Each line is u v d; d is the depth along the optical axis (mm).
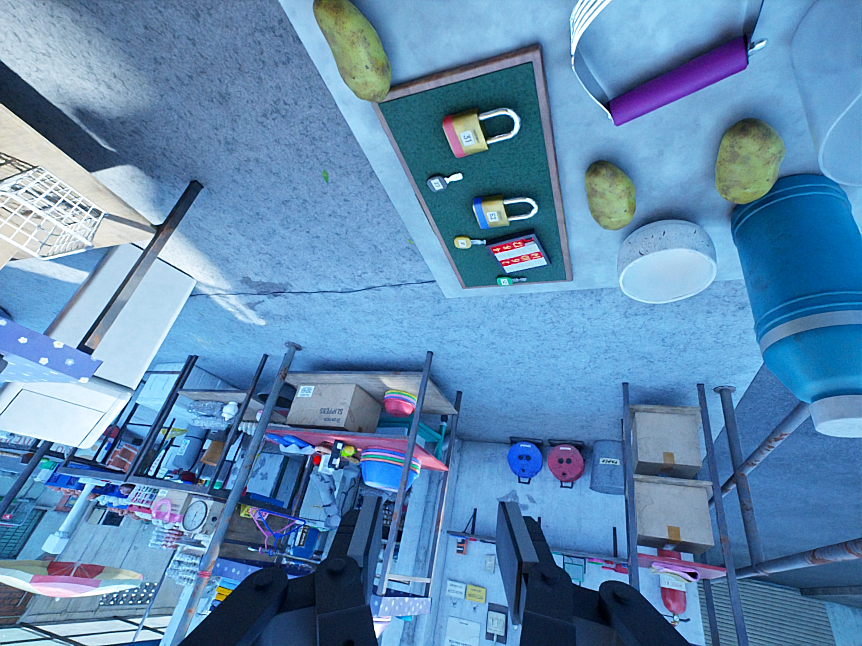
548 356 2134
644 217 577
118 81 1178
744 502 1837
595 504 3141
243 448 4576
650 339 1838
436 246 705
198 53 1064
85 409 1679
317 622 98
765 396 2108
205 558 2114
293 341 2518
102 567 7180
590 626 111
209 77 1115
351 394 2474
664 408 2106
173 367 3220
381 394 2593
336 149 1245
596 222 599
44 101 1287
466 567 3219
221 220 1631
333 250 1676
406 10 409
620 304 1659
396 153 542
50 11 1049
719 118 447
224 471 5100
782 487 3346
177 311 1954
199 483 9877
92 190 1233
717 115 445
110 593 8532
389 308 1993
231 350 2825
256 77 1091
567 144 502
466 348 2212
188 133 1289
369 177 1318
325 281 1883
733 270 634
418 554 3101
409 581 2000
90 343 1149
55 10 1045
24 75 1222
